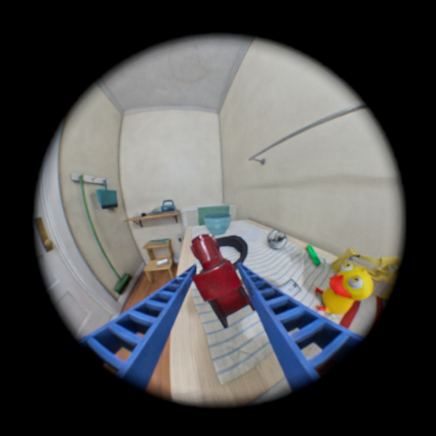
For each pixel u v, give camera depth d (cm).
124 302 48.7
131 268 80.5
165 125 73.9
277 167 38.0
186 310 11.4
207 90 50.3
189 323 9.2
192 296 14.3
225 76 33.2
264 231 45.5
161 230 112.3
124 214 84.9
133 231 97.4
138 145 70.7
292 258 22.1
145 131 67.4
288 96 15.3
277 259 23.2
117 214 72.3
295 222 34.1
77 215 24.9
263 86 20.9
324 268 14.5
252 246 32.4
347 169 10.9
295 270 17.5
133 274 80.6
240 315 10.5
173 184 102.7
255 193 60.7
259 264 22.5
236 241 30.4
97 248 40.8
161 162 89.2
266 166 45.1
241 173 73.6
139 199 91.4
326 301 6.7
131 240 93.6
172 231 118.3
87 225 33.7
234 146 74.4
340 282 5.6
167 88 37.6
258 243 34.1
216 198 127.3
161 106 58.7
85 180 28.7
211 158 108.6
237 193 87.6
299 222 32.1
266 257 25.0
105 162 46.8
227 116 70.5
